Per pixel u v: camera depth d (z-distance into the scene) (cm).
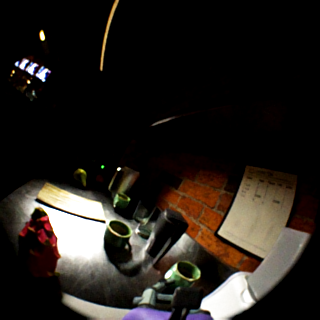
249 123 19.8
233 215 25.9
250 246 15.6
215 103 23.8
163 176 68.3
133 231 32.8
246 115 18.5
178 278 11.9
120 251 19.9
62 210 19.9
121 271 13.4
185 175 53.9
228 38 95.4
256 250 13.2
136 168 111.6
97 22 131.8
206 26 121.9
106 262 14.0
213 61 92.8
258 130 19.3
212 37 154.8
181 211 44.5
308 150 7.2
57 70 289.4
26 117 128.1
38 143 164.1
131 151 161.3
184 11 87.8
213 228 29.5
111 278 10.2
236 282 5.1
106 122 536.1
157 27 180.8
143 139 95.8
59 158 220.3
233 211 26.6
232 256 18.2
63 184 31.6
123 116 579.4
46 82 258.9
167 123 45.5
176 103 112.9
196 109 29.8
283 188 15.3
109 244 18.1
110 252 17.8
